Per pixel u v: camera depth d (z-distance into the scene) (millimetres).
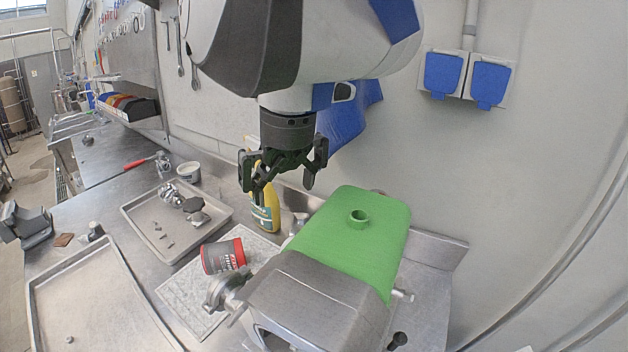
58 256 342
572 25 188
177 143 920
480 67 256
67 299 258
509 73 236
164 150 1013
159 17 708
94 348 202
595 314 254
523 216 337
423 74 309
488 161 349
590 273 261
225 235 543
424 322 342
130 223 492
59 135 1286
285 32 75
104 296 303
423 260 479
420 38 142
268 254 501
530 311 374
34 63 2372
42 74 2612
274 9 65
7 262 716
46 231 382
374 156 473
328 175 558
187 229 544
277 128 244
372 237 242
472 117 340
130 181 727
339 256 216
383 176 480
